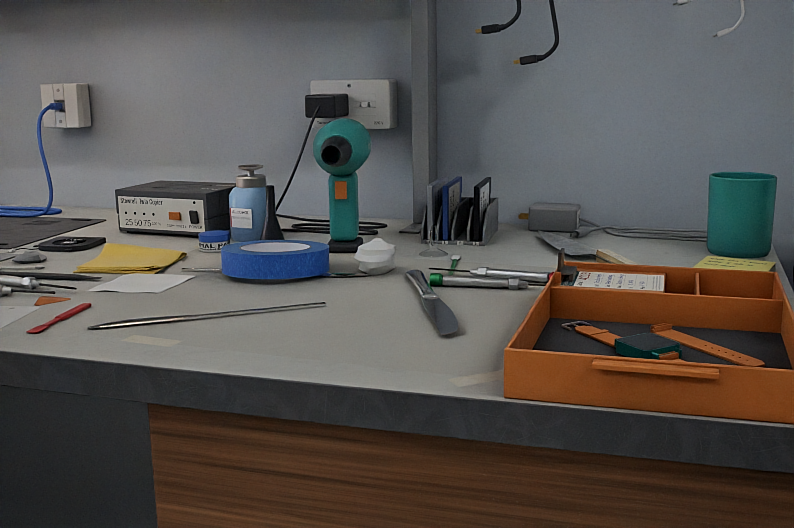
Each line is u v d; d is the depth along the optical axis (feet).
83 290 3.103
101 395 2.370
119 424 5.238
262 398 2.223
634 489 2.090
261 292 3.044
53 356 2.395
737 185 3.410
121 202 4.125
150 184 4.283
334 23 4.354
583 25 4.013
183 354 2.399
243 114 4.595
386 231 4.119
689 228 4.058
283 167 4.590
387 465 2.270
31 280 3.119
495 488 2.195
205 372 2.260
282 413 2.215
